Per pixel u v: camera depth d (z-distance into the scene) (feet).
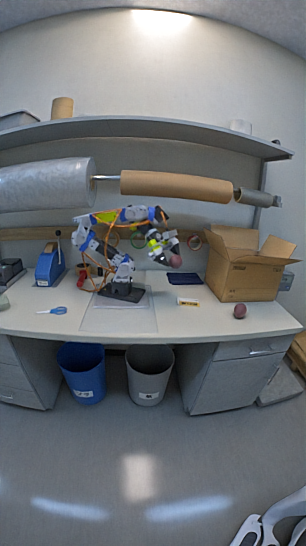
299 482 1.708
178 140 2.980
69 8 1.182
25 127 1.972
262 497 1.703
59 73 2.194
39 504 1.529
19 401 2.958
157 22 1.687
